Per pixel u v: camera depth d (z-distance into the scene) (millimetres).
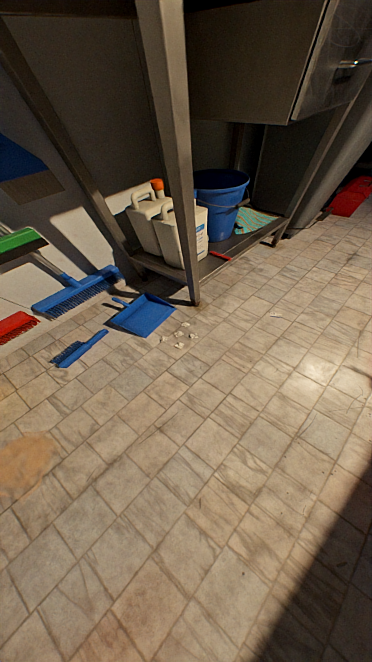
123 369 705
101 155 511
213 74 401
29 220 501
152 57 196
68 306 730
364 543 432
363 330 757
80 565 432
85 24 352
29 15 290
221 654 360
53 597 407
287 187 884
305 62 326
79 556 440
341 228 1192
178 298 903
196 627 378
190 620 383
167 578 416
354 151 724
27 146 408
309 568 415
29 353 763
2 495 510
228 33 345
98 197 532
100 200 542
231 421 589
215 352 729
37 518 481
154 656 362
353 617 377
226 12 327
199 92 439
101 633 379
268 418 589
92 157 501
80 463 543
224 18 333
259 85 378
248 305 859
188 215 382
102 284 811
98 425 599
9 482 525
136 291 944
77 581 419
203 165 776
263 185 936
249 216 892
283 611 384
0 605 404
